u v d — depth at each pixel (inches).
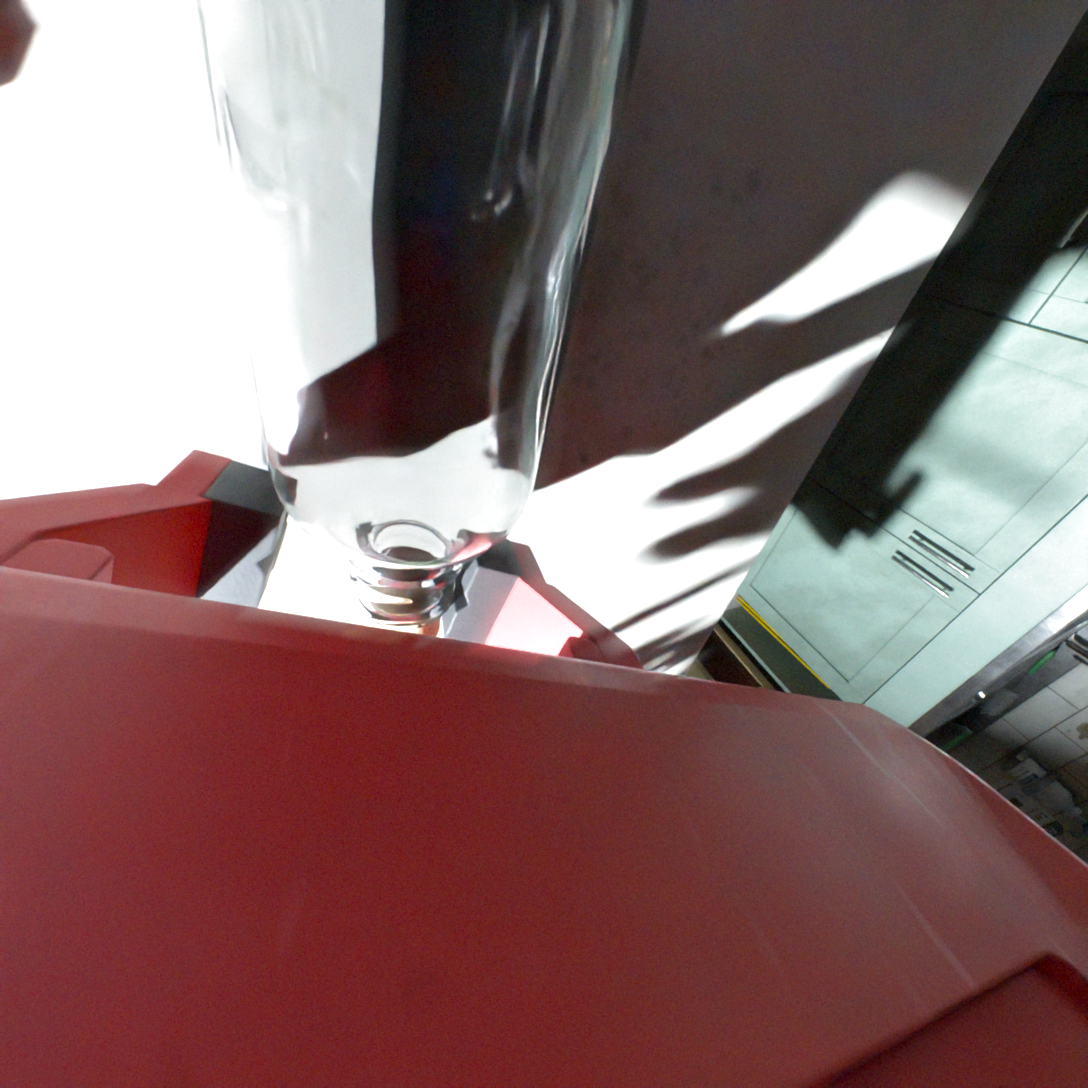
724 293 4.02
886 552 53.63
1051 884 2.36
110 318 2.44
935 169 4.16
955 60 3.58
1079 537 39.56
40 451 2.67
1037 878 2.38
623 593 6.46
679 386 4.48
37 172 2.05
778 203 3.70
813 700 3.09
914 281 4.98
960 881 2.08
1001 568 44.52
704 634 8.64
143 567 2.22
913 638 52.32
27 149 2.00
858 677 58.68
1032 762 62.19
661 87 2.86
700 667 70.53
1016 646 44.16
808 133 3.44
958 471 46.74
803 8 2.92
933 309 46.50
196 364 2.73
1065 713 60.04
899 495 51.87
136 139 2.11
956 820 2.54
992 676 46.14
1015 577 43.68
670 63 2.80
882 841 2.05
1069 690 59.41
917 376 48.78
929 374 47.81
